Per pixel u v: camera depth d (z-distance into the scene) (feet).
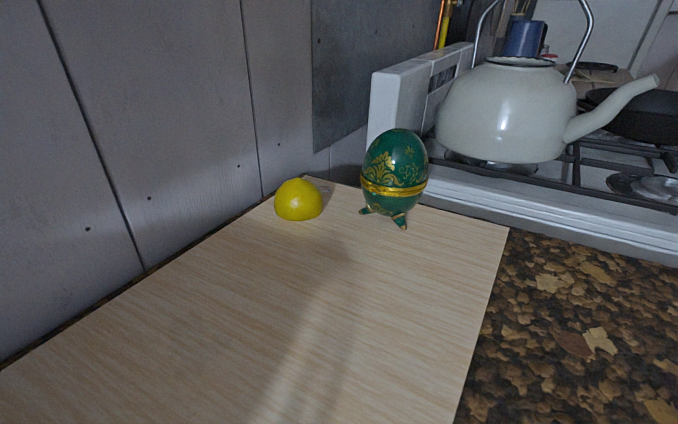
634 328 0.942
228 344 0.872
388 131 1.192
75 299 0.963
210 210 1.306
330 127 1.885
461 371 0.816
